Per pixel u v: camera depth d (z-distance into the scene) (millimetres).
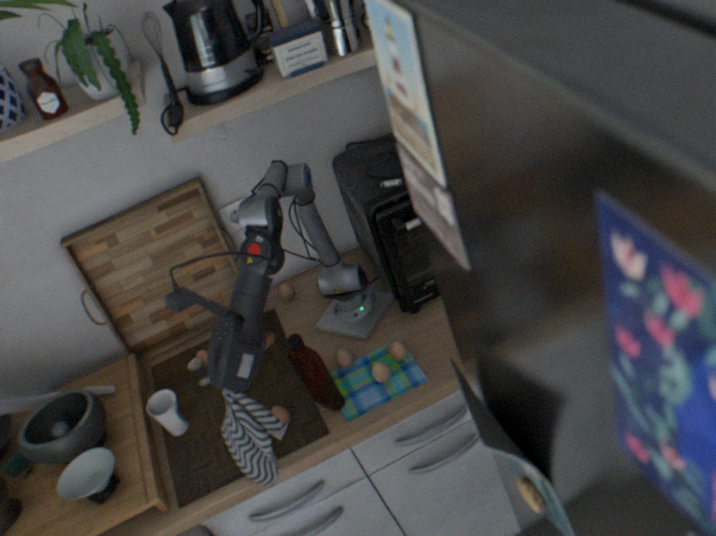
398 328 1584
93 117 1054
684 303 189
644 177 181
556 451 381
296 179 1275
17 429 1204
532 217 258
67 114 1034
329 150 1678
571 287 255
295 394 1401
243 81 1282
